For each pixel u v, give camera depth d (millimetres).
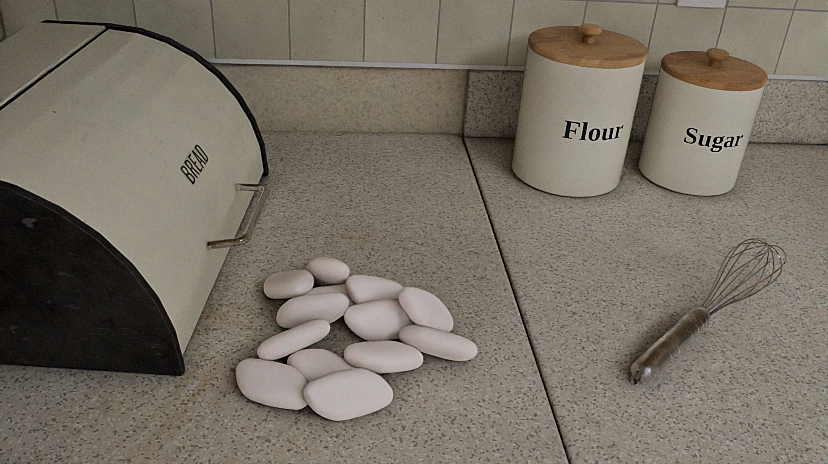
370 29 997
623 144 923
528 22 1009
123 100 710
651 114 971
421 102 1067
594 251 829
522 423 597
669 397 632
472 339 685
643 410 617
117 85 726
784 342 705
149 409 588
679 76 904
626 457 572
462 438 580
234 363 640
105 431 566
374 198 907
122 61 773
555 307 735
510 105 1057
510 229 860
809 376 664
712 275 799
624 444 583
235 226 800
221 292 726
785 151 1101
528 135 930
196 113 785
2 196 535
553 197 934
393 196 914
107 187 605
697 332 682
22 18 953
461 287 756
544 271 789
